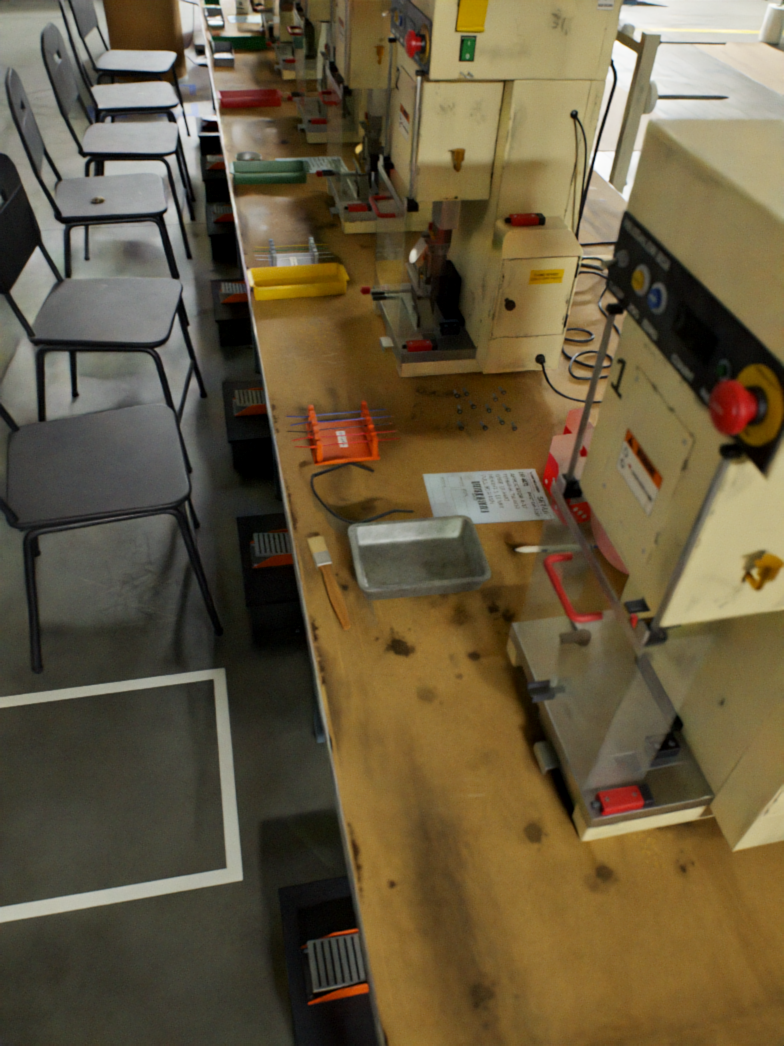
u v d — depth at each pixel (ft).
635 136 12.670
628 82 20.944
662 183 2.295
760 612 2.671
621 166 12.965
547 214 5.100
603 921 3.081
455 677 3.877
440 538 4.539
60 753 6.213
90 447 6.487
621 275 2.564
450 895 3.125
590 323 6.439
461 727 3.677
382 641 4.012
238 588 7.537
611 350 6.153
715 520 2.286
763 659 2.872
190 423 9.327
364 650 3.965
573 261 5.146
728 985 2.934
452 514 4.710
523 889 3.156
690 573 2.435
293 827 5.887
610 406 2.773
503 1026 2.803
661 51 23.662
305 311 6.337
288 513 4.645
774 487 2.241
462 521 4.510
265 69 11.196
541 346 5.547
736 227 1.995
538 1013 2.838
